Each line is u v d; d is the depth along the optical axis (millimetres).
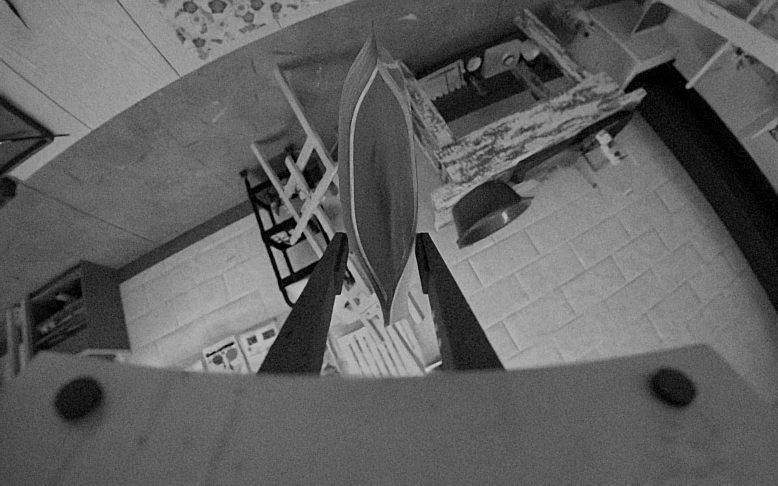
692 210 1863
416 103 1496
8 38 254
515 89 2219
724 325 1611
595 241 1827
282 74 1280
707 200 1695
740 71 1445
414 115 1886
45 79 328
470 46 1731
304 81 1439
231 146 1560
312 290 97
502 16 1615
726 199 1565
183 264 1894
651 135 2063
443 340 86
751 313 1616
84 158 1127
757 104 1433
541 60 2151
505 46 1670
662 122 1781
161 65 425
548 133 1349
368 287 1235
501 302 1743
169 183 1540
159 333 1749
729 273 1711
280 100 1468
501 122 1391
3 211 1033
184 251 1921
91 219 1419
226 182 1773
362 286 1248
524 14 1609
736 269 1716
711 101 1712
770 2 928
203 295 1822
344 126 148
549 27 1774
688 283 1713
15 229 1147
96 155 1154
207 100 1259
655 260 1769
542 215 1896
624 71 1793
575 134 1411
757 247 1463
